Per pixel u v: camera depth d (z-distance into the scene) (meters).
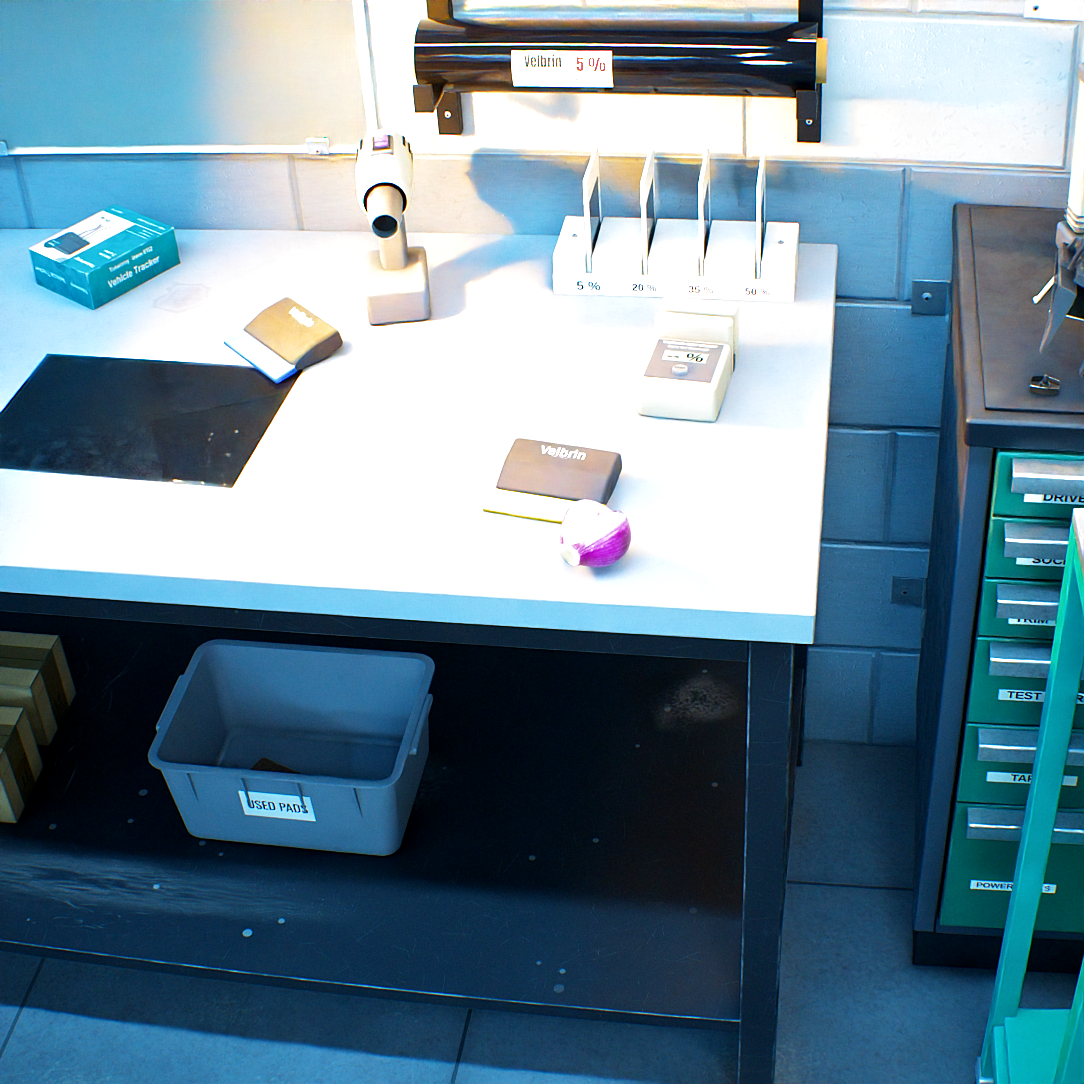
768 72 2.051
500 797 2.481
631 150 2.276
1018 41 2.099
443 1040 2.412
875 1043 2.360
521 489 1.877
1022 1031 2.098
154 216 2.451
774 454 1.928
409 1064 2.381
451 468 1.943
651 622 1.751
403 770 2.314
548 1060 2.375
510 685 2.668
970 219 2.174
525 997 2.196
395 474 1.940
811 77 2.046
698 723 2.577
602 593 1.756
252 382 2.110
